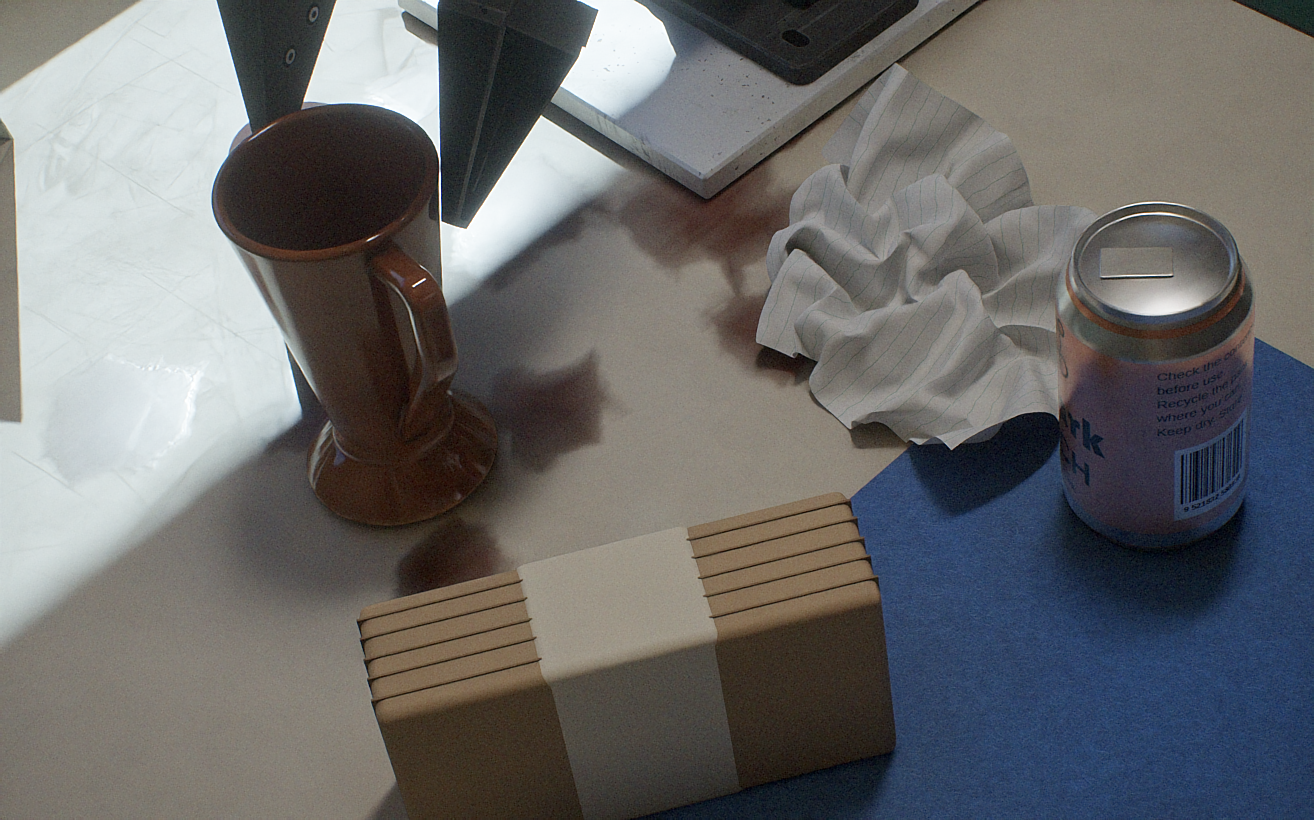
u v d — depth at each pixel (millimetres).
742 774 956
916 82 1124
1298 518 1017
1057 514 1032
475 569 1052
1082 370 954
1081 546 1020
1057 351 973
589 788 943
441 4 940
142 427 1125
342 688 1022
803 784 964
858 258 1091
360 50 1271
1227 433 969
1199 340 931
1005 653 992
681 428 1088
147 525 1088
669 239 1161
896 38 1208
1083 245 956
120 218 1213
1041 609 1003
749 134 1176
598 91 1207
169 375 1143
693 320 1127
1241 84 1182
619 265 1154
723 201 1173
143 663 1041
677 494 1065
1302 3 1651
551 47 988
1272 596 994
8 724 1030
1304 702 962
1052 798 948
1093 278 944
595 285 1148
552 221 1178
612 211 1177
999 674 986
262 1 984
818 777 966
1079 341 945
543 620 915
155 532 1085
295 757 1003
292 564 1065
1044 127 1179
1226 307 933
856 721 948
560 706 910
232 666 1035
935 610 1009
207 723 1018
